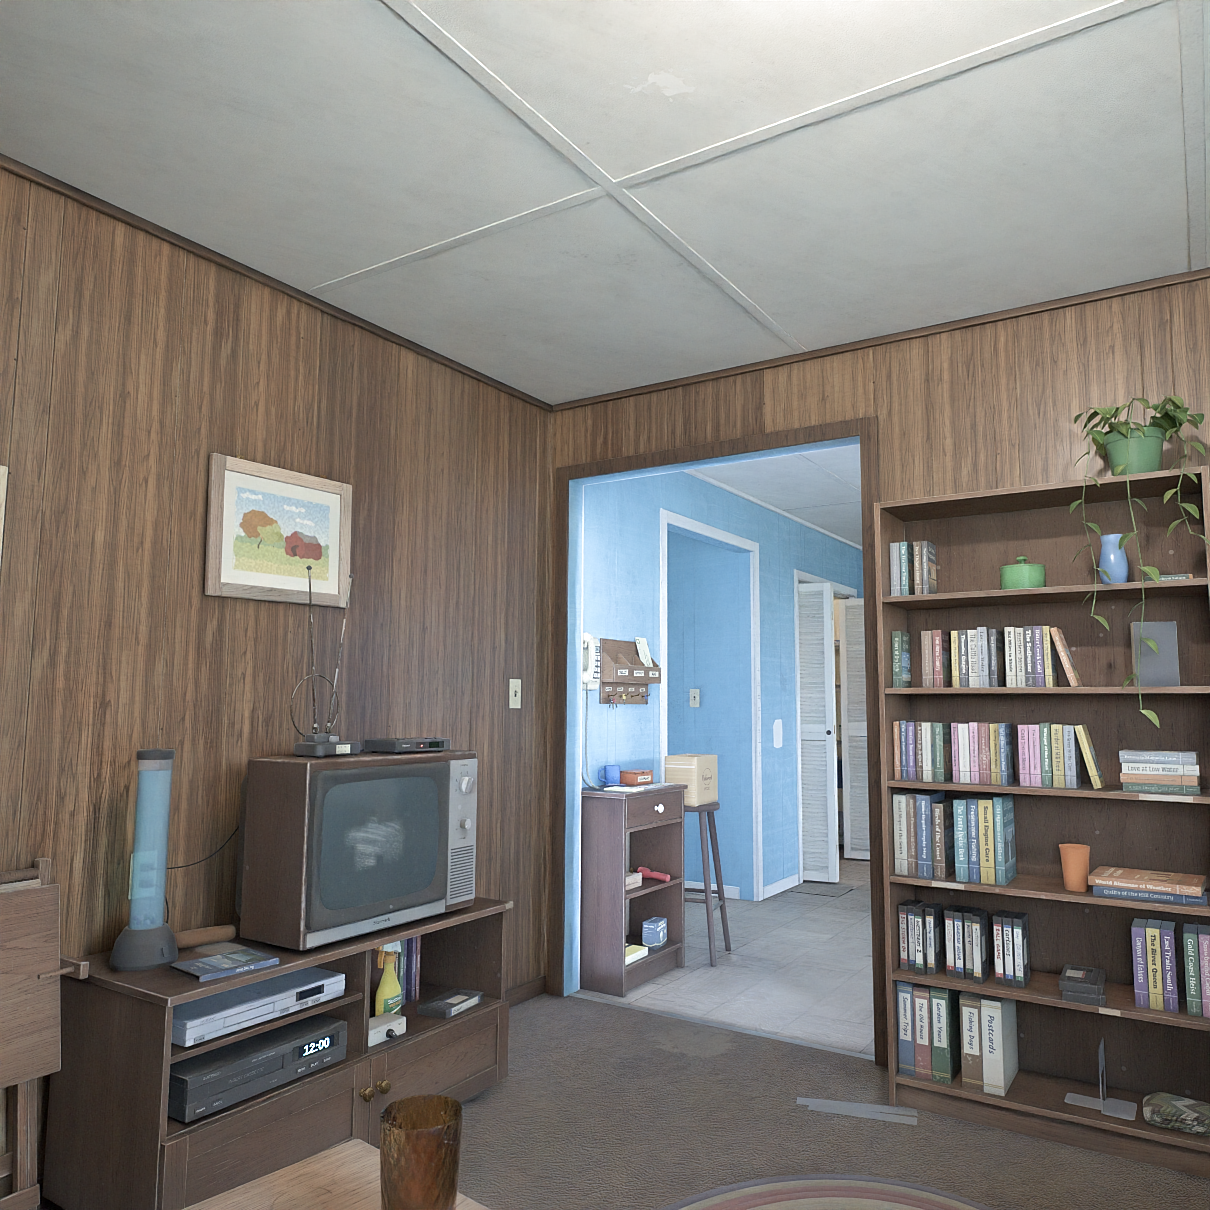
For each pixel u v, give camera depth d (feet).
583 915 12.519
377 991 8.437
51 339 7.416
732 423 11.547
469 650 11.411
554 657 12.649
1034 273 9.026
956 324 10.103
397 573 10.461
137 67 6.161
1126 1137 7.858
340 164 7.260
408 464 10.699
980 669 8.967
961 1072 8.974
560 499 12.846
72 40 5.912
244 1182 6.636
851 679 23.405
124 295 7.945
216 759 8.441
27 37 5.888
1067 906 8.989
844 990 12.442
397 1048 7.884
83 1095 6.687
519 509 12.401
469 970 9.389
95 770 7.525
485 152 7.091
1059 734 8.587
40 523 7.276
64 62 6.117
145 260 8.123
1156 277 9.096
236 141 6.969
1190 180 7.388
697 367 11.595
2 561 7.025
